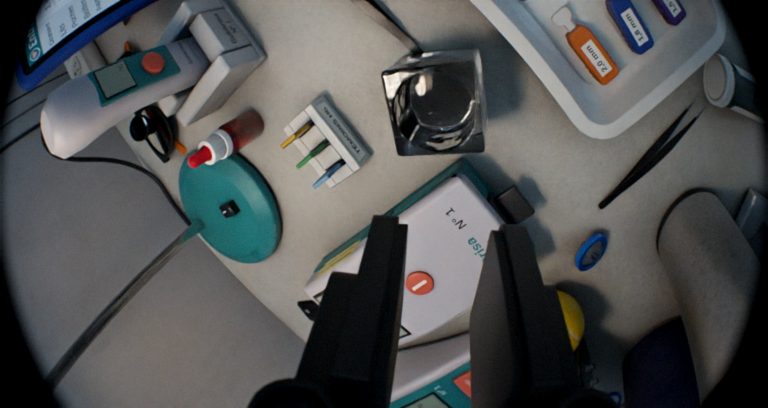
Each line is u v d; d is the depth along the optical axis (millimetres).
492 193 239
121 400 253
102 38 299
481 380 60
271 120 281
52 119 119
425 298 257
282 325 481
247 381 393
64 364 157
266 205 306
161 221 418
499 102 221
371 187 282
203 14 211
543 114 215
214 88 226
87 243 315
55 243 276
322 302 63
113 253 341
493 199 234
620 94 178
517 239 66
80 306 272
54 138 122
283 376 435
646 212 217
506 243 66
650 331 258
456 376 298
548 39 187
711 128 167
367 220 299
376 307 52
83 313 271
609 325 275
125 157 410
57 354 216
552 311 59
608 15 164
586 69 187
